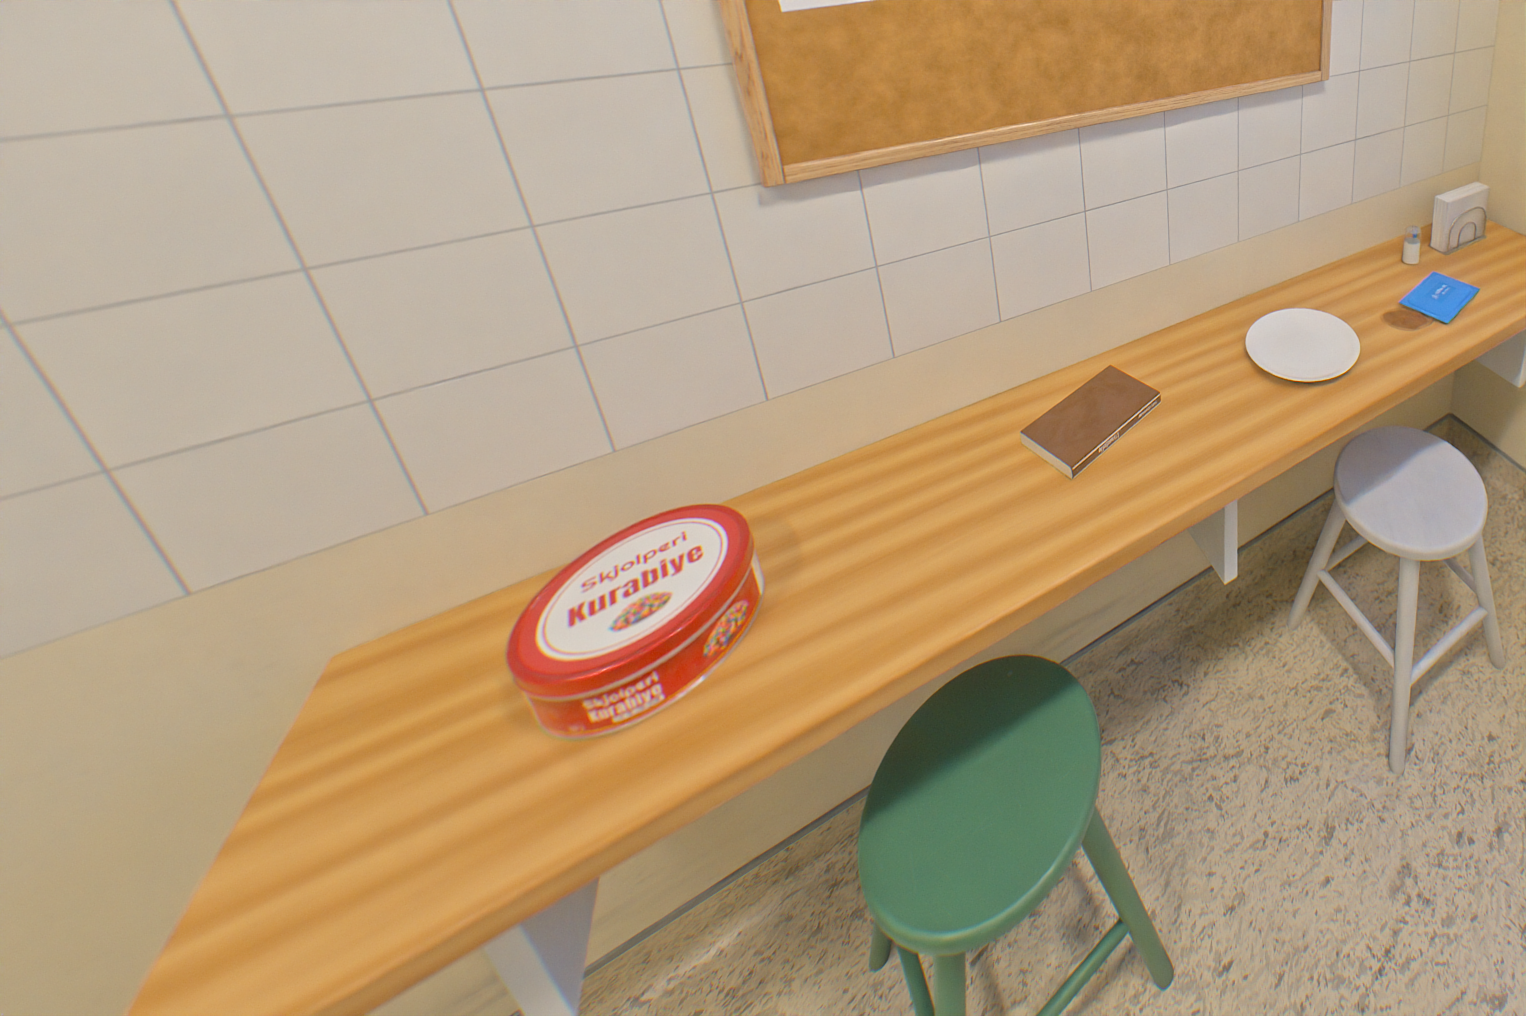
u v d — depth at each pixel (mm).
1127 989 969
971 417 1007
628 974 953
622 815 568
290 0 569
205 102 557
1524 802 1172
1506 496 1774
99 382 563
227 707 656
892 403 964
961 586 758
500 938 578
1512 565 1591
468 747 613
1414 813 1157
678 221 764
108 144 536
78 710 602
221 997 473
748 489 881
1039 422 968
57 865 618
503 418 719
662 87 725
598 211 721
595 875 552
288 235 601
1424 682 1352
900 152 862
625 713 624
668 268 770
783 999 959
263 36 566
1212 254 1245
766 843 1028
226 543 627
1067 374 1099
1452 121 1570
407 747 613
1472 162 1662
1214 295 1274
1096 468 917
